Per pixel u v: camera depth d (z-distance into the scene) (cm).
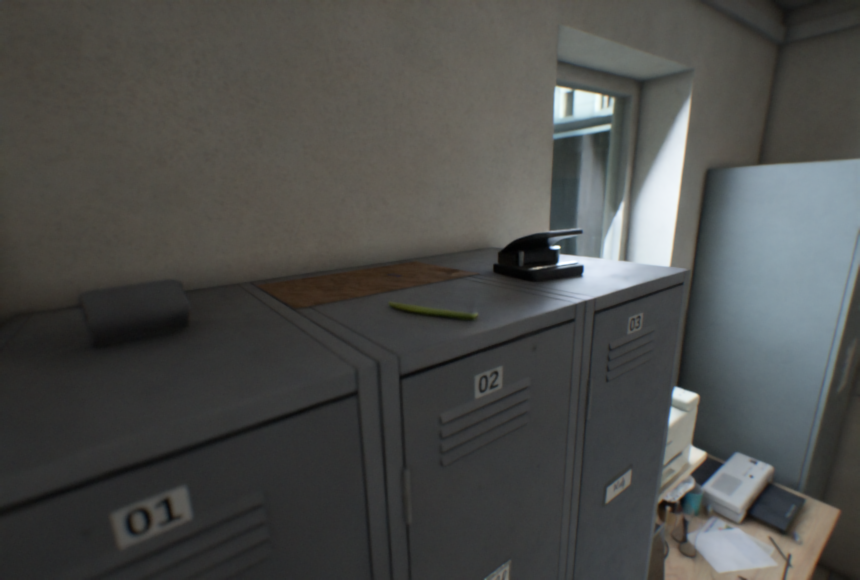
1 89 48.9
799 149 186.9
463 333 39.4
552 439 51.3
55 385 31.2
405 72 79.5
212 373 32.3
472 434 41.7
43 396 29.4
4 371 34.3
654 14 124.8
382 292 57.7
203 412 26.3
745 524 143.5
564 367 49.8
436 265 78.4
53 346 40.1
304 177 71.9
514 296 52.8
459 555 44.5
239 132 64.6
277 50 65.6
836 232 139.1
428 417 37.9
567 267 63.3
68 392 29.9
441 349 37.2
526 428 47.5
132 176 57.8
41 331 45.3
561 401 50.8
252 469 28.7
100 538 24.0
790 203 147.4
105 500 23.8
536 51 98.9
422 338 38.5
